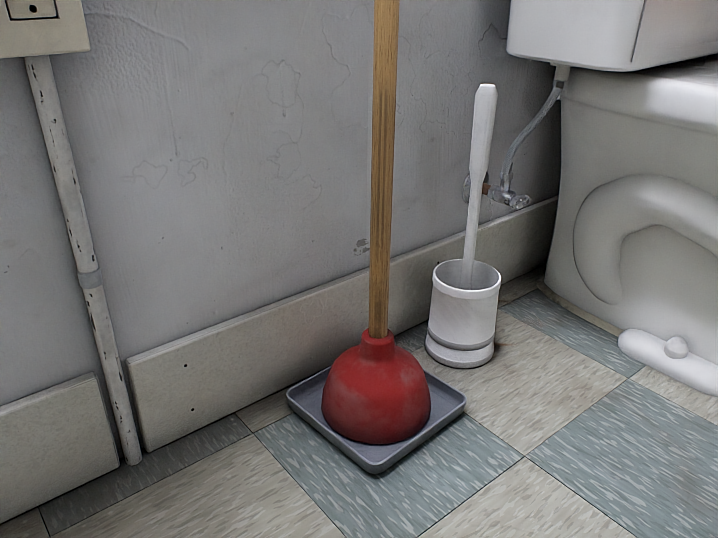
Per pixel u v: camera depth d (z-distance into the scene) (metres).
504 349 0.873
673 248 0.803
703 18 0.711
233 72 0.589
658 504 0.632
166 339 0.658
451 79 0.786
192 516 0.613
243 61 0.591
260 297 0.721
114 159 0.548
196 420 0.712
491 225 0.950
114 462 0.660
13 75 0.473
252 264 0.694
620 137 0.768
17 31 0.432
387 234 0.630
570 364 0.843
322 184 0.715
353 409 0.688
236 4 0.565
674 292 0.827
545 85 0.921
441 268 0.844
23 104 0.485
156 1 0.519
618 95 0.725
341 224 0.759
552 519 0.614
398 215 0.821
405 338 0.895
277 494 0.638
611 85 0.730
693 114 0.660
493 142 0.893
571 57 0.696
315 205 0.720
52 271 0.551
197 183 0.610
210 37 0.561
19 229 0.519
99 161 0.540
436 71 0.763
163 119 0.562
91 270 0.554
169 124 0.568
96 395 0.614
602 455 0.692
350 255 0.791
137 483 0.650
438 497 0.637
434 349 0.842
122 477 0.657
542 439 0.713
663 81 0.683
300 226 0.718
